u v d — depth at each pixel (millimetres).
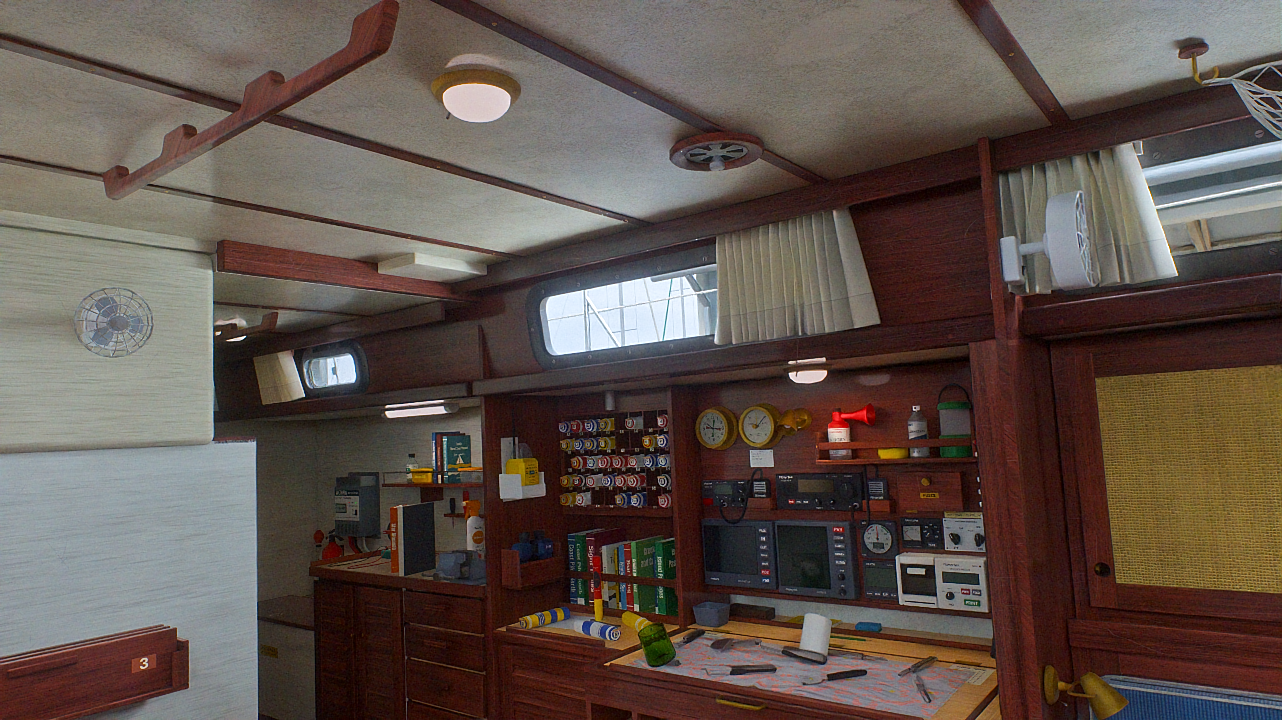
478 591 2718
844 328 1907
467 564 2791
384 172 1634
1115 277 1517
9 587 1707
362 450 4084
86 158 1474
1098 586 1776
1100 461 1784
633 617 2601
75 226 1851
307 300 2566
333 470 4239
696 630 2455
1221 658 1563
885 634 2327
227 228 1982
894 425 2344
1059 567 1742
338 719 3223
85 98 1229
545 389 2566
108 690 1742
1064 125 1542
